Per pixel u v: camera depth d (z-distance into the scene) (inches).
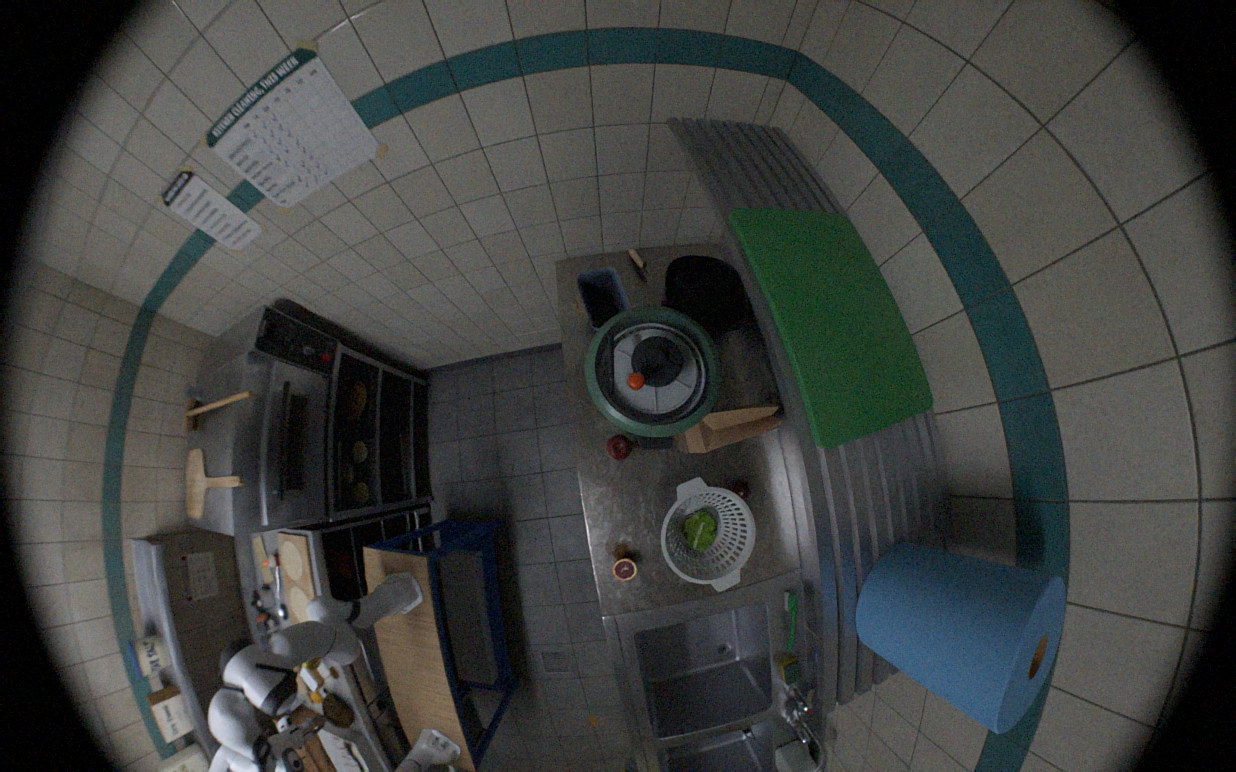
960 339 9.85
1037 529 5.21
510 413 67.25
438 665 29.00
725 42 12.24
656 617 26.67
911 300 12.70
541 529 60.99
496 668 46.69
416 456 64.30
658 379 20.27
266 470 21.09
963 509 9.95
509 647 53.54
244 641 7.86
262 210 13.45
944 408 11.49
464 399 67.97
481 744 29.06
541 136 19.79
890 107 8.50
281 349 25.25
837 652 9.03
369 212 21.11
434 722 25.80
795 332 12.28
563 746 45.79
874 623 8.16
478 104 15.18
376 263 28.43
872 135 10.77
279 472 22.02
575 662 53.09
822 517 10.72
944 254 9.54
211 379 19.25
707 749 29.15
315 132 10.69
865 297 12.96
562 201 28.20
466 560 49.97
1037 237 4.25
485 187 23.79
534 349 68.11
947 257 9.42
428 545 59.05
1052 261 3.91
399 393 60.17
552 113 17.76
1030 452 6.11
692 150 16.25
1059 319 4.21
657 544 28.38
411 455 56.81
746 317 28.71
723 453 30.68
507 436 65.93
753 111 18.55
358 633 28.33
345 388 47.05
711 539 26.70
